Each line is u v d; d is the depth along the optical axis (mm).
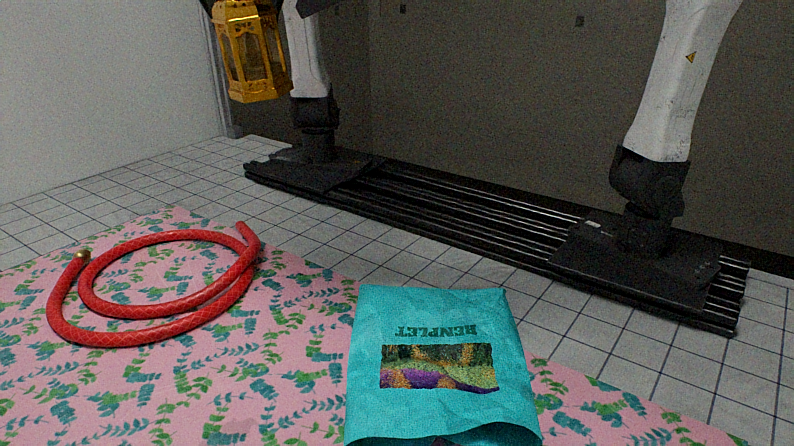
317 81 891
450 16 2573
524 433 493
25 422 504
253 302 680
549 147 2573
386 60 2891
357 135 3054
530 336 626
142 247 805
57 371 566
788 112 1967
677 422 507
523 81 2506
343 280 726
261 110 2402
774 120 2003
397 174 996
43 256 780
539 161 2634
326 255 791
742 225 2225
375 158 1051
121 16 1024
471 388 535
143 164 1126
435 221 823
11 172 945
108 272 742
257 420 509
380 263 771
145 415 513
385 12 2767
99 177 1062
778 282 733
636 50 2174
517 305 681
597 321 652
